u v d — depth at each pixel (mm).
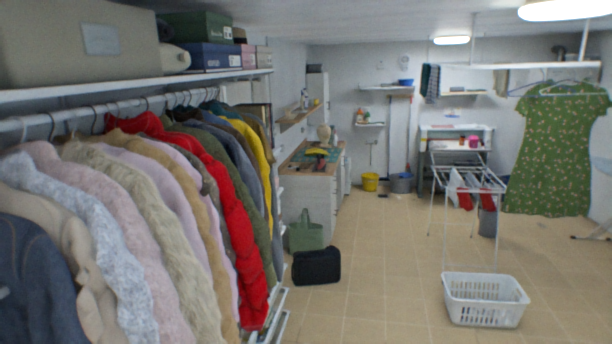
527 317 2902
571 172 2512
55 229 641
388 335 2768
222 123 1466
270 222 1681
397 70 5442
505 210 2679
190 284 814
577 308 2982
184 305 799
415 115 5589
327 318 2975
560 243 4006
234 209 1114
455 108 5445
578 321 2838
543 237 4150
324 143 4933
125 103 1104
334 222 4279
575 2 1506
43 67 725
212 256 989
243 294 1225
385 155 5869
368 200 5431
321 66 5168
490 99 5315
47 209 650
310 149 4605
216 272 1013
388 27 2907
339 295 3260
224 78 1724
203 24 1423
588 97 2353
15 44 668
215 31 1487
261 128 1652
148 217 807
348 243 4180
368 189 5757
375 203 5310
